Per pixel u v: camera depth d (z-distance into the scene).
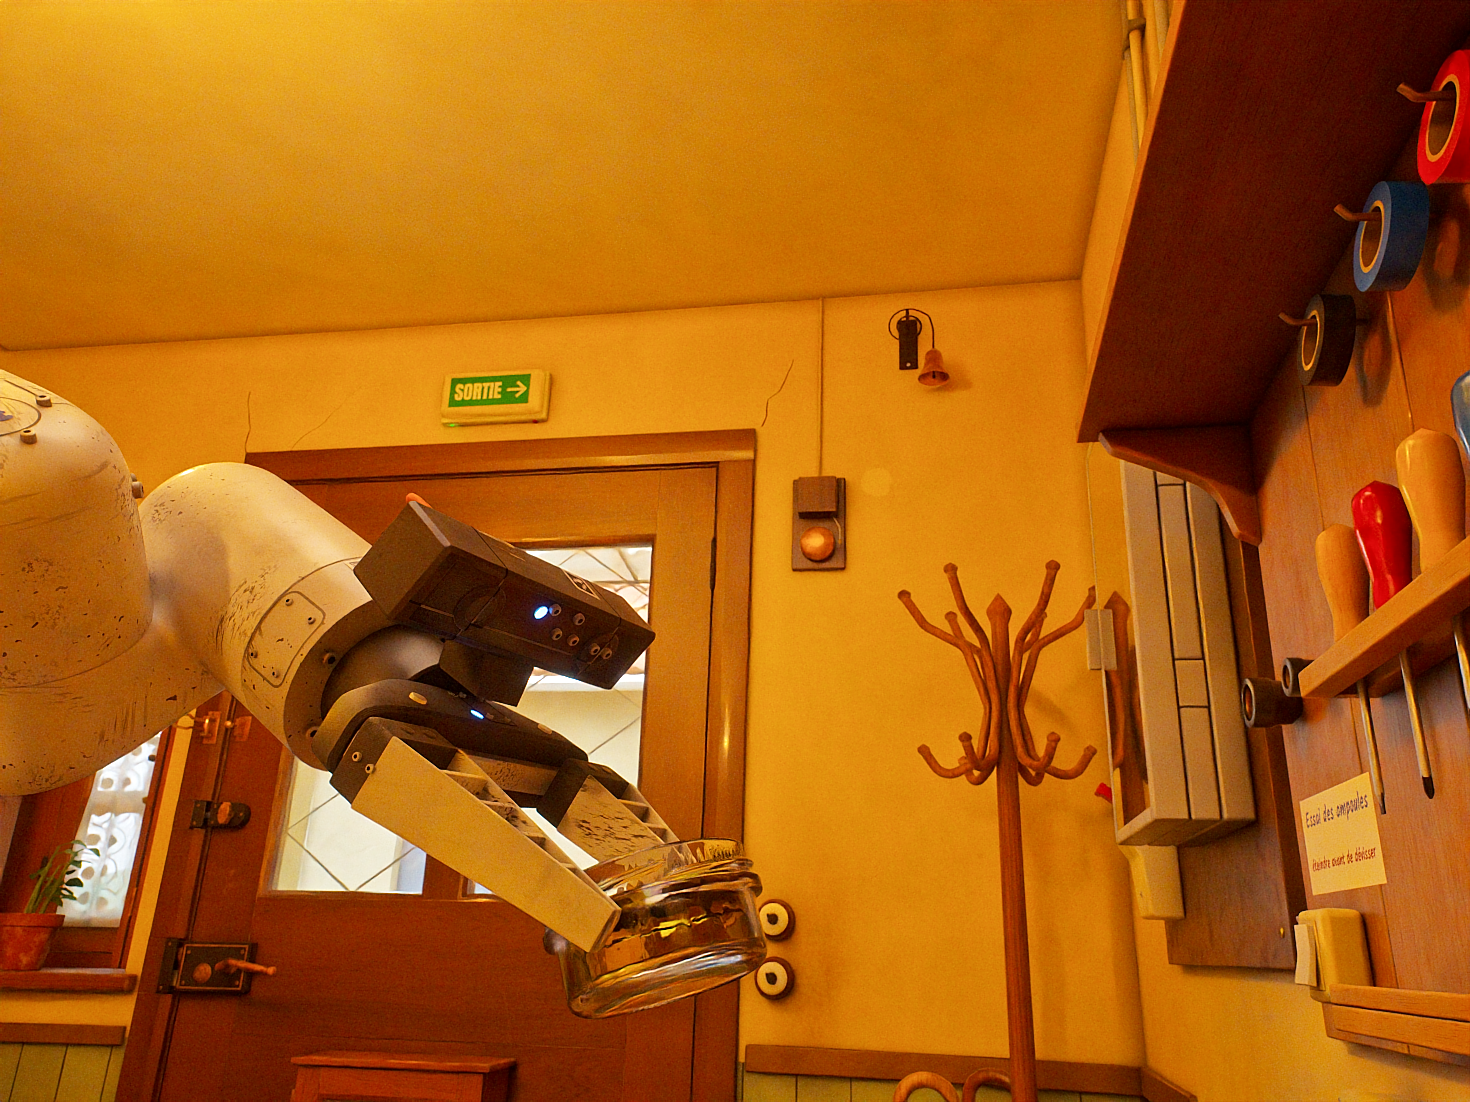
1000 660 1.946
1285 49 0.647
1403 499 0.693
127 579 0.393
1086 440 1.131
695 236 2.304
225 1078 2.176
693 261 2.388
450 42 1.836
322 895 2.263
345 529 0.441
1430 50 0.646
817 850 2.114
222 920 2.281
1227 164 0.738
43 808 2.740
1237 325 0.921
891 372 2.418
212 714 2.415
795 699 2.218
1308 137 0.713
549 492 2.472
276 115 2.015
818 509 2.289
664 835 0.401
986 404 2.353
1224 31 0.635
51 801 2.742
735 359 2.498
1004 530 2.255
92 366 2.815
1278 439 0.988
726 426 2.446
